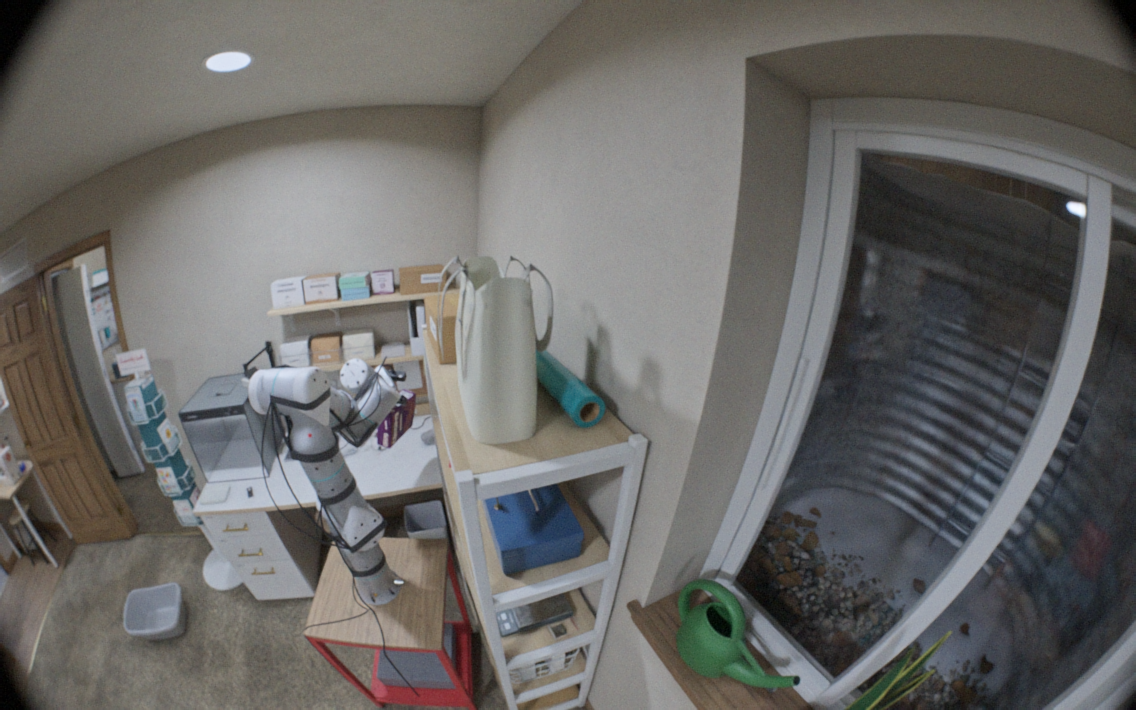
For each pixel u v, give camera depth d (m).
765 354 0.538
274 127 1.123
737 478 0.649
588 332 0.812
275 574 1.308
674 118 0.466
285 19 0.438
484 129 1.540
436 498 2.312
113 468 1.581
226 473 1.272
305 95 0.977
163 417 1.081
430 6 0.584
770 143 0.390
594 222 0.726
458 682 0.954
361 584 0.896
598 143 0.666
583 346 0.842
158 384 1.197
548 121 0.868
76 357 1.094
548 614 0.915
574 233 0.814
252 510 1.150
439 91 1.261
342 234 1.508
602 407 0.670
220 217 1.153
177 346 1.220
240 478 1.273
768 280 0.478
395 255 1.672
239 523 1.146
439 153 1.563
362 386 0.980
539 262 1.035
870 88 0.284
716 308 0.467
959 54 0.126
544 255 0.995
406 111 1.400
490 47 0.876
